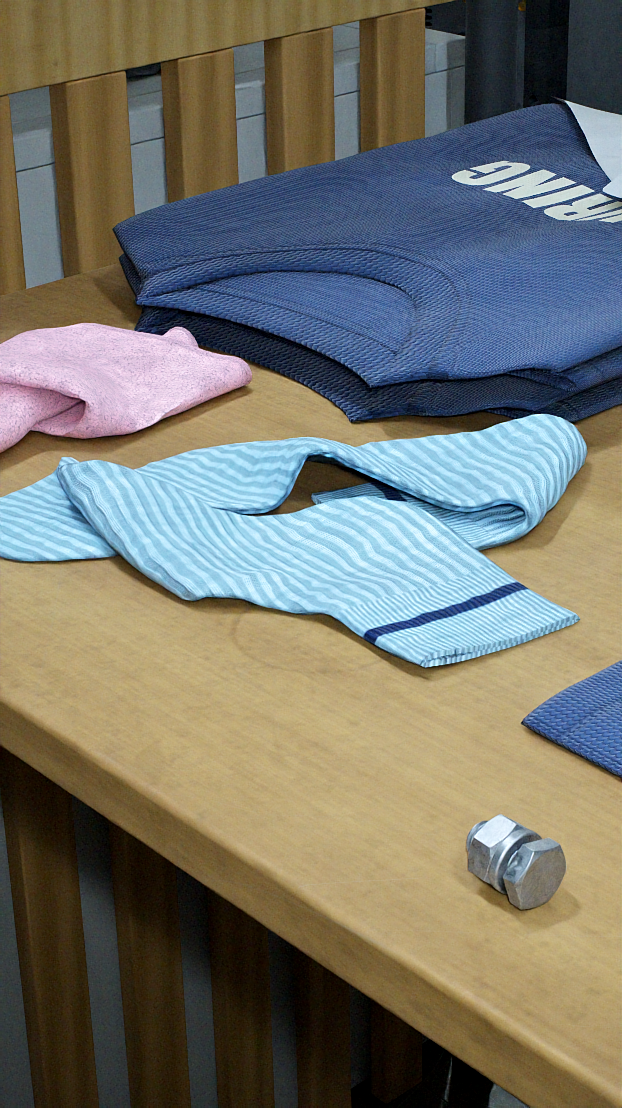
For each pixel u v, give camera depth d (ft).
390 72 3.979
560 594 2.235
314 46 3.826
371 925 1.703
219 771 1.924
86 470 2.347
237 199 3.205
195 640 2.157
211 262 2.998
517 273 2.871
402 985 1.677
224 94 3.717
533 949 1.670
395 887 1.751
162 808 1.886
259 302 2.900
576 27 7.541
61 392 2.592
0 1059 4.241
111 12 3.491
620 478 2.510
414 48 4.002
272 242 3.050
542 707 1.983
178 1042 4.499
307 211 3.188
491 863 1.709
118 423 2.623
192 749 1.961
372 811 1.858
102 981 4.374
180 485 2.477
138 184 3.742
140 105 3.728
